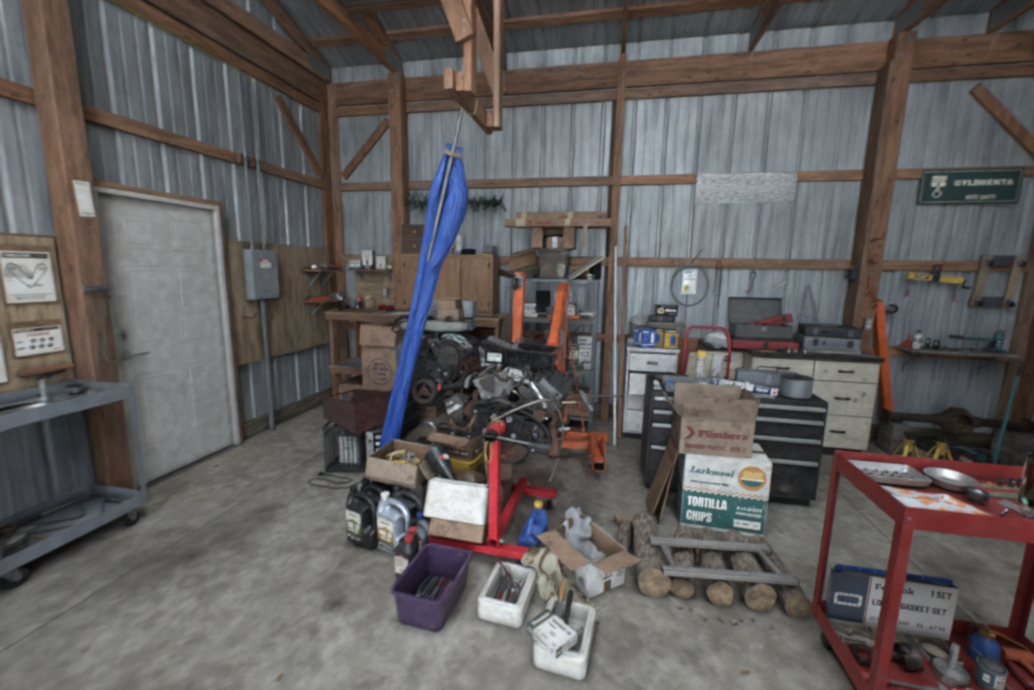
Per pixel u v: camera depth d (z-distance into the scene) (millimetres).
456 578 2008
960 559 2474
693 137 4233
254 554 2410
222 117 3650
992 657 1648
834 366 3700
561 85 4368
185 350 3383
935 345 3889
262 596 2105
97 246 2658
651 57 4200
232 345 3754
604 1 3861
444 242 2529
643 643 1876
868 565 2408
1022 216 3819
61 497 2629
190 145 3349
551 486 3229
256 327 4041
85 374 2685
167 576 2228
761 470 2581
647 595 2147
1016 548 2584
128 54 2932
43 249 2496
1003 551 2553
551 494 2853
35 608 2007
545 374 2356
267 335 4103
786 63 3952
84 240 2591
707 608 2078
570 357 4344
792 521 2826
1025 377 3907
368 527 2477
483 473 2851
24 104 2433
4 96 2333
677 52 4149
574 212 4193
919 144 3874
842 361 3685
